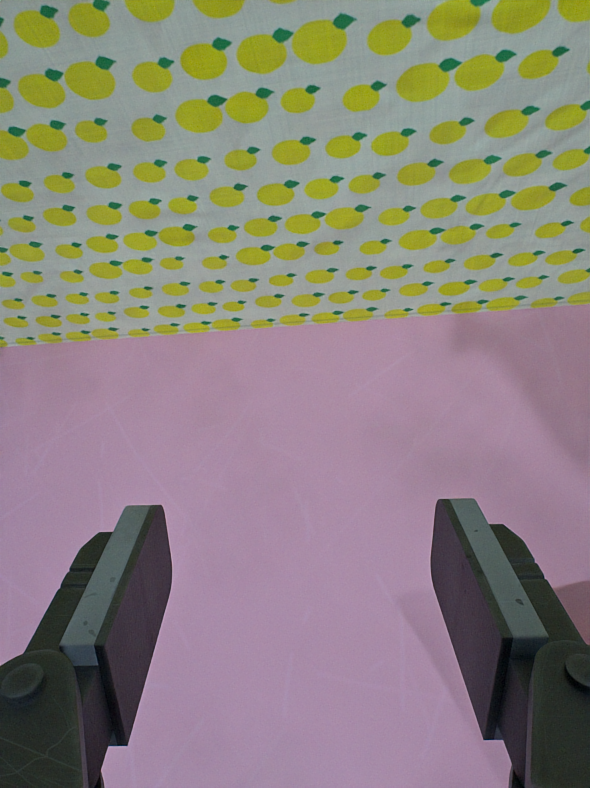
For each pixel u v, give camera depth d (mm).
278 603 560
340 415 633
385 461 600
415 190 483
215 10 350
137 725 538
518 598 83
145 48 375
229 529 602
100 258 584
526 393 602
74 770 60
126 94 407
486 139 432
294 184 481
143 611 97
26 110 422
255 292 632
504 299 629
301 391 655
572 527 537
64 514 647
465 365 629
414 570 548
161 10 352
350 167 462
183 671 550
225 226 533
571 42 362
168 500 629
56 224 538
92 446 678
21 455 692
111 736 85
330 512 588
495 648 79
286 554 579
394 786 479
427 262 573
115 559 94
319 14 351
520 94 397
